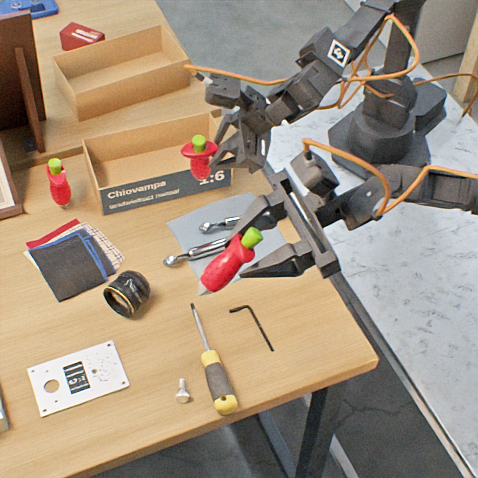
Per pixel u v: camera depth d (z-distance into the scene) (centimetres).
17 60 129.3
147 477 189.1
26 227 134.5
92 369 116.4
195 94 157.2
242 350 119.4
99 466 108.1
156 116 152.9
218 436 196.0
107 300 122.7
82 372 116.0
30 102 136.5
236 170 143.8
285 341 120.5
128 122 151.7
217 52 294.9
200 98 156.5
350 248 146.3
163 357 118.4
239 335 121.1
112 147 142.1
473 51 262.7
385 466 191.6
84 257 128.2
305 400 188.1
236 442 195.1
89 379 115.3
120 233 133.9
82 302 124.7
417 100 165.1
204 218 136.1
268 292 126.3
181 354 118.8
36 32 169.7
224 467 190.9
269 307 124.5
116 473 189.6
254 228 94.3
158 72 152.2
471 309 137.8
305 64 116.6
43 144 144.6
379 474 190.2
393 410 201.2
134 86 151.8
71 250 129.2
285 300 125.4
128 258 130.4
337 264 92.2
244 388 115.2
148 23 172.2
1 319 122.4
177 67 153.6
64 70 157.0
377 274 142.5
